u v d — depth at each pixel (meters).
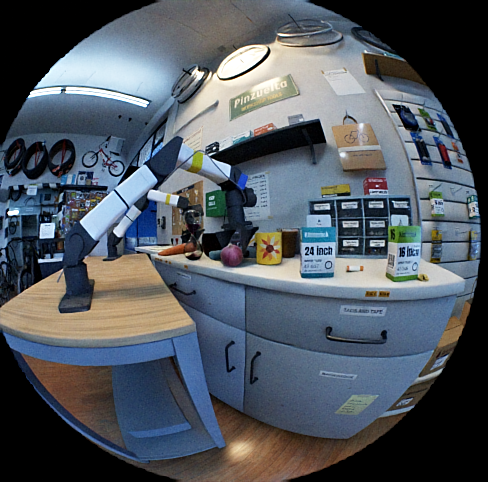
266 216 0.882
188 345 0.184
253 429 0.336
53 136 1.131
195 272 0.510
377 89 0.285
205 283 0.504
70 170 1.806
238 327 0.422
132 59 0.704
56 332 0.077
